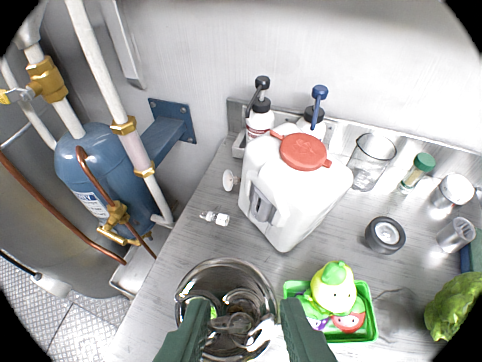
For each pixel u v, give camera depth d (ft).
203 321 0.366
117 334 0.958
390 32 1.063
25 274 3.817
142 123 2.225
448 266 1.128
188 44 1.474
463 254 1.132
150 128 1.916
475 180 1.429
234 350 0.421
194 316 0.367
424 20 0.958
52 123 1.544
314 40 1.225
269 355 0.917
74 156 1.100
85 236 1.978
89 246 2.171
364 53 1.185
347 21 1.099
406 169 1.587
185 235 1.289
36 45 0.794
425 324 0.890
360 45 1.163
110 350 0.911
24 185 1.351
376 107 1.385
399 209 1.381
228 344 0.427
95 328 3.336
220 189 1.496
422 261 1.159
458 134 1.302
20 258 1.853
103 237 2.307
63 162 1.105
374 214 1.363
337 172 0.860
